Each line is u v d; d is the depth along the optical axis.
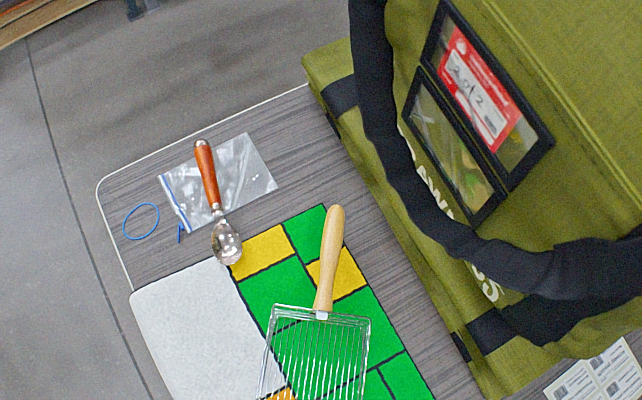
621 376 0.780
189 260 0.812
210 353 0.761
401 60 0.593
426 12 0.498
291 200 0.854
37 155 1.649
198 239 0.824
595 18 0.343
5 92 1.726
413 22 0.530
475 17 0.431
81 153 1.660
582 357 0.565
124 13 1.862
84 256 1.546
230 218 0.839
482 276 0.656
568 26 0.362
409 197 0.581
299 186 0.863
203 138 0.883
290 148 0.885
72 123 1.695
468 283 0.715
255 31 1.853
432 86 0.549
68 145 1.667
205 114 1.729
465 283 0.715
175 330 0.768
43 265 1.526
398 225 0.808
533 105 0.415
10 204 1.585
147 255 0.810
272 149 0.882
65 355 1.439
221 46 1.824
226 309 0.787
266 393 0.733
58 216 1.583
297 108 0.911
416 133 0.634
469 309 0.706
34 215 1.578
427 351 0.785
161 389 1.431
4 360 1.414
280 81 1.786
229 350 0.766
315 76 0.820
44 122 1.692
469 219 0.605
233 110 1.739
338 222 0.790
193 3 1.888
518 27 0.398
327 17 1.891
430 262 0.735
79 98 1.729
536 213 0.484
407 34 0.552
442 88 0.529
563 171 0.418
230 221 0.837
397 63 0.601
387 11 0.560
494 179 0.517
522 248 0.539
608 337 0.518
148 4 1.835
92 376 1.426
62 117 1.701
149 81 1.763
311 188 0.863
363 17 0.572
